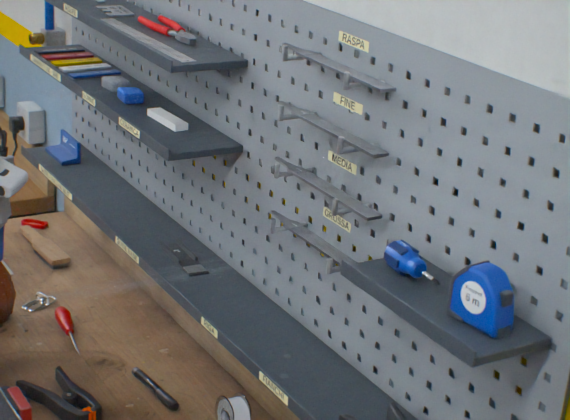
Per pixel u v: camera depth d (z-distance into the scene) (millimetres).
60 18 2427
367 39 1403
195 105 1861
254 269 1755
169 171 1990
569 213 1134
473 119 1245
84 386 1813
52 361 1882
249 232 1753
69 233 2407
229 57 1687
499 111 1206
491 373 1277
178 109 1894
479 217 1259
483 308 1167
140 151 2094
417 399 1413
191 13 1828
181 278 1766
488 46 1231
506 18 1200
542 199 1166
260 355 1546
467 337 1166
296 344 1584
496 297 1155
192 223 1935
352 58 1438
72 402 1730
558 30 1135
